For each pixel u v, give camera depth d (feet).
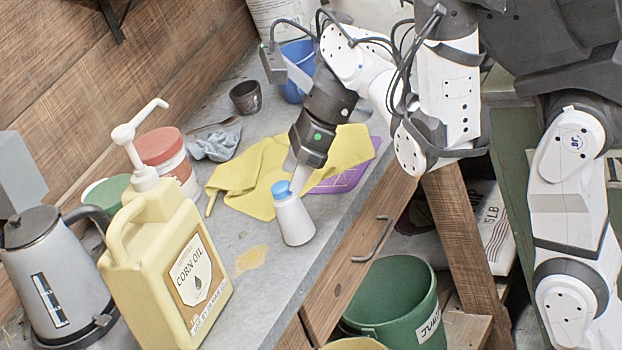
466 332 8.552
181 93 8.256
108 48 7.737
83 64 7.529
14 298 6.862
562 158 5.765
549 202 6.075
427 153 5.207
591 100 5.632
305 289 6.108
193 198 7.172
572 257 6.307
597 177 6.164
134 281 5.596
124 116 7.873
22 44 7.057
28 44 7.101
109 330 6.340
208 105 8.355
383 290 8.690
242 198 7.009
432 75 5.015
